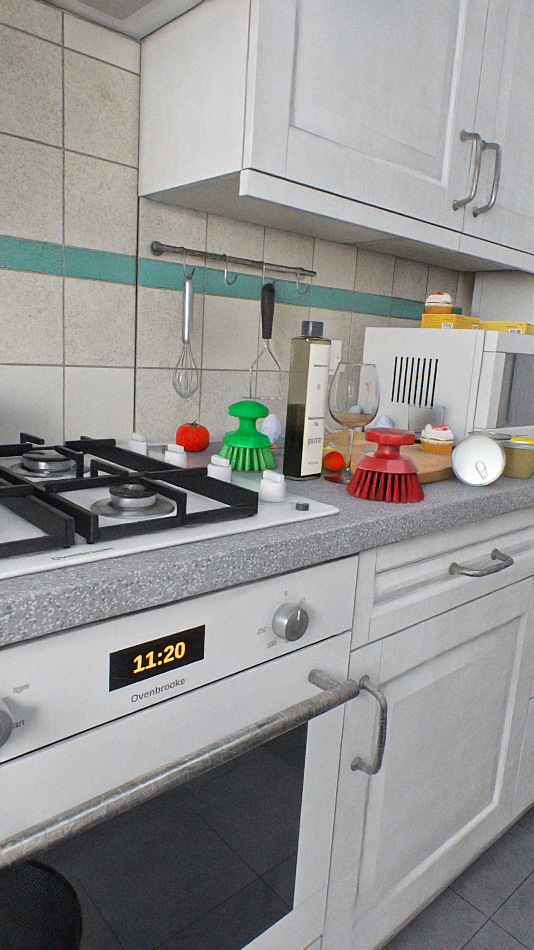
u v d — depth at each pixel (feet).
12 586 1.704
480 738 3.826
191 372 4.021
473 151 4.109
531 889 4.438
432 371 4.649
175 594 1.988
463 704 3.586
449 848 3.818
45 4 3.194
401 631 3.003
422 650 3.161
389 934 3.984
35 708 1.772
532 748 4.427
